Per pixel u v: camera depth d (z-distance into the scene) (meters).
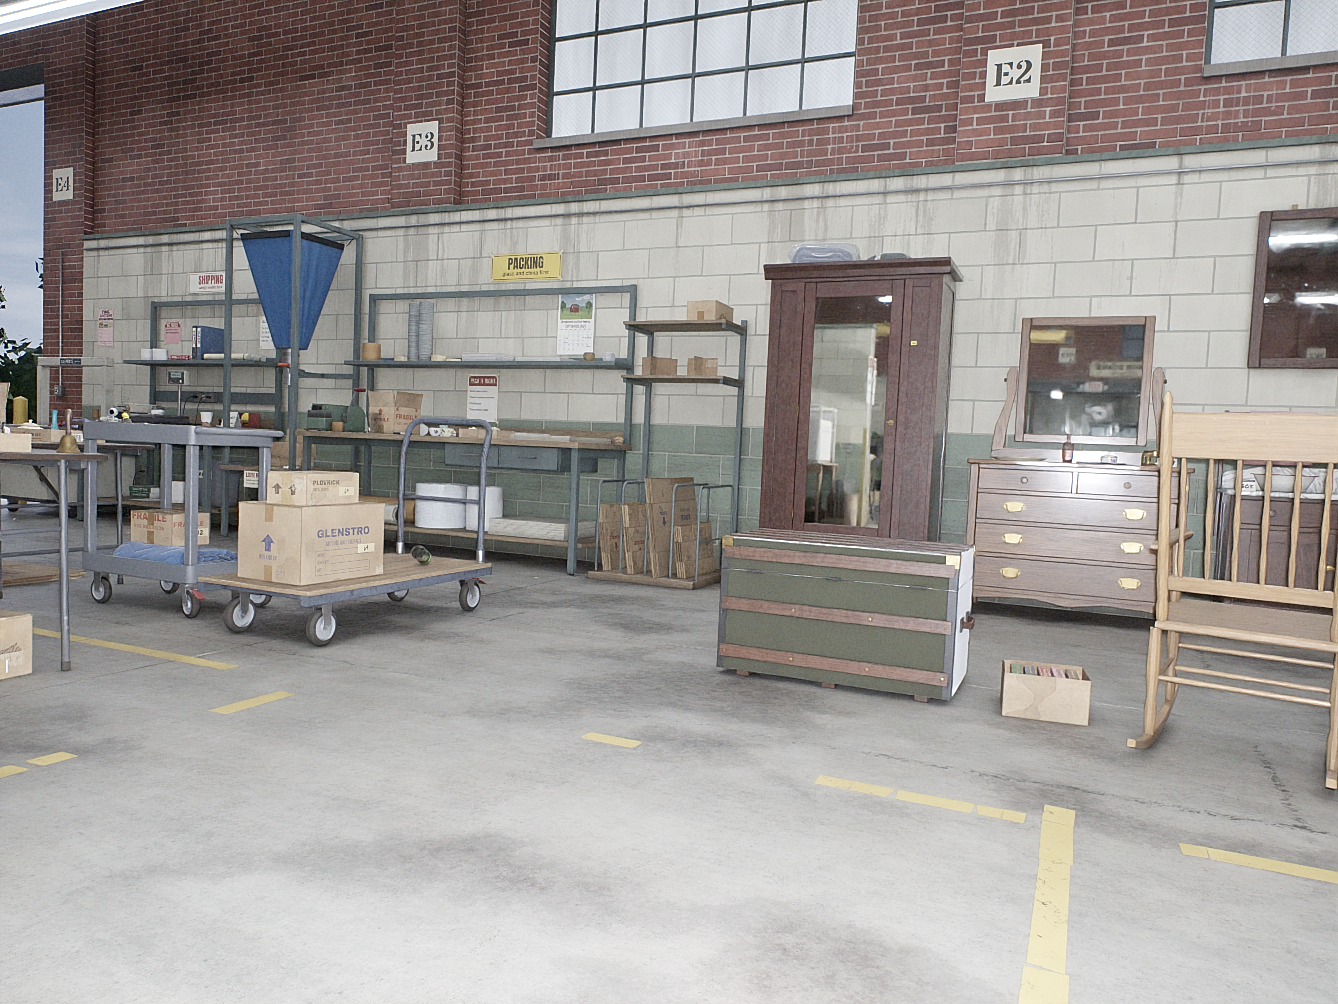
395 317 7.489
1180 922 1.752
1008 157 5.563
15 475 8.450
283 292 7.191
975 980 1.525
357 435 6.664
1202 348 5.186
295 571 3.688
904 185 5.818
